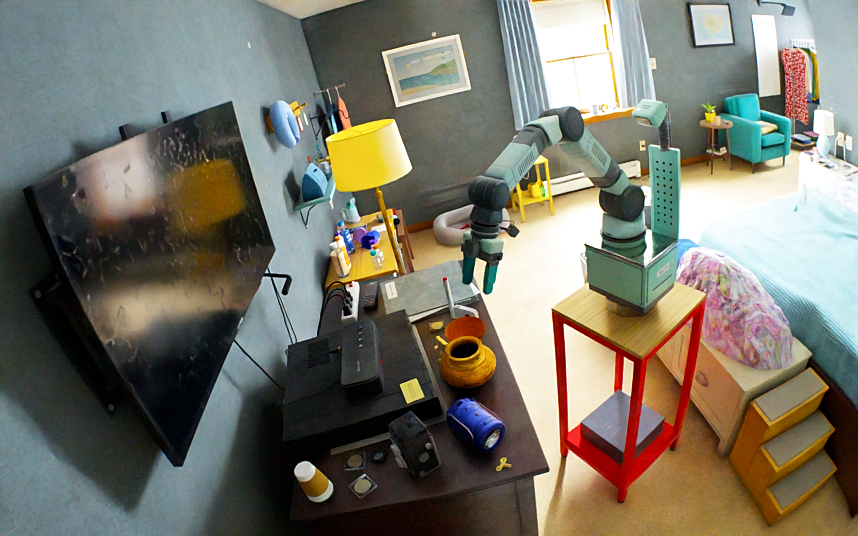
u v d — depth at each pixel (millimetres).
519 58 3904
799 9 3649
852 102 2082
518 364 2590
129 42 939
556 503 1710
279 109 2080
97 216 621
